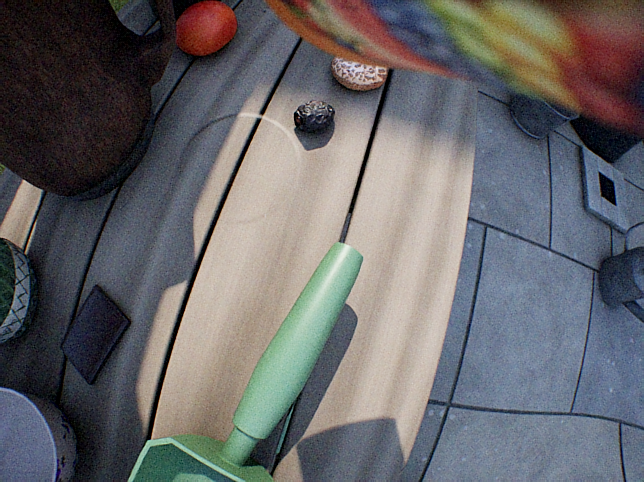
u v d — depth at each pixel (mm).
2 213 222
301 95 272
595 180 1238
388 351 221
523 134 1298
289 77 277
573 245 1171
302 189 248
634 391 1007
